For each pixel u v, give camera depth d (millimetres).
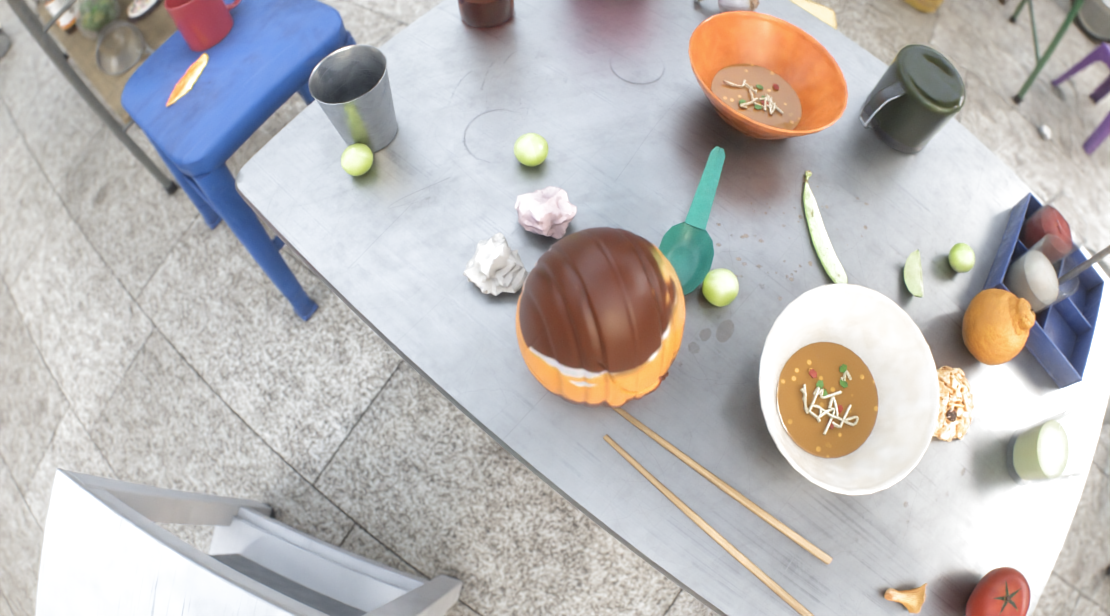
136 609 361
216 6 628
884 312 397
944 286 468
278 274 862
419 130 513
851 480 360
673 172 500
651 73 540
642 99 528
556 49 550
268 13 691
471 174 496
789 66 512
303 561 713
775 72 524
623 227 480
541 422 424
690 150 508
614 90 531
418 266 465
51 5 847
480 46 551
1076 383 433
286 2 698
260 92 635
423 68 540
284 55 657
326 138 511
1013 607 311
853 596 375
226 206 693
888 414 399
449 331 447
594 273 303
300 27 676
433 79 535
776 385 416
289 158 503
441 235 475
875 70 560
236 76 647
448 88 530
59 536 375
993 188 512
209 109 628
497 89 530
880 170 510
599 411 428
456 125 514
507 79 534
